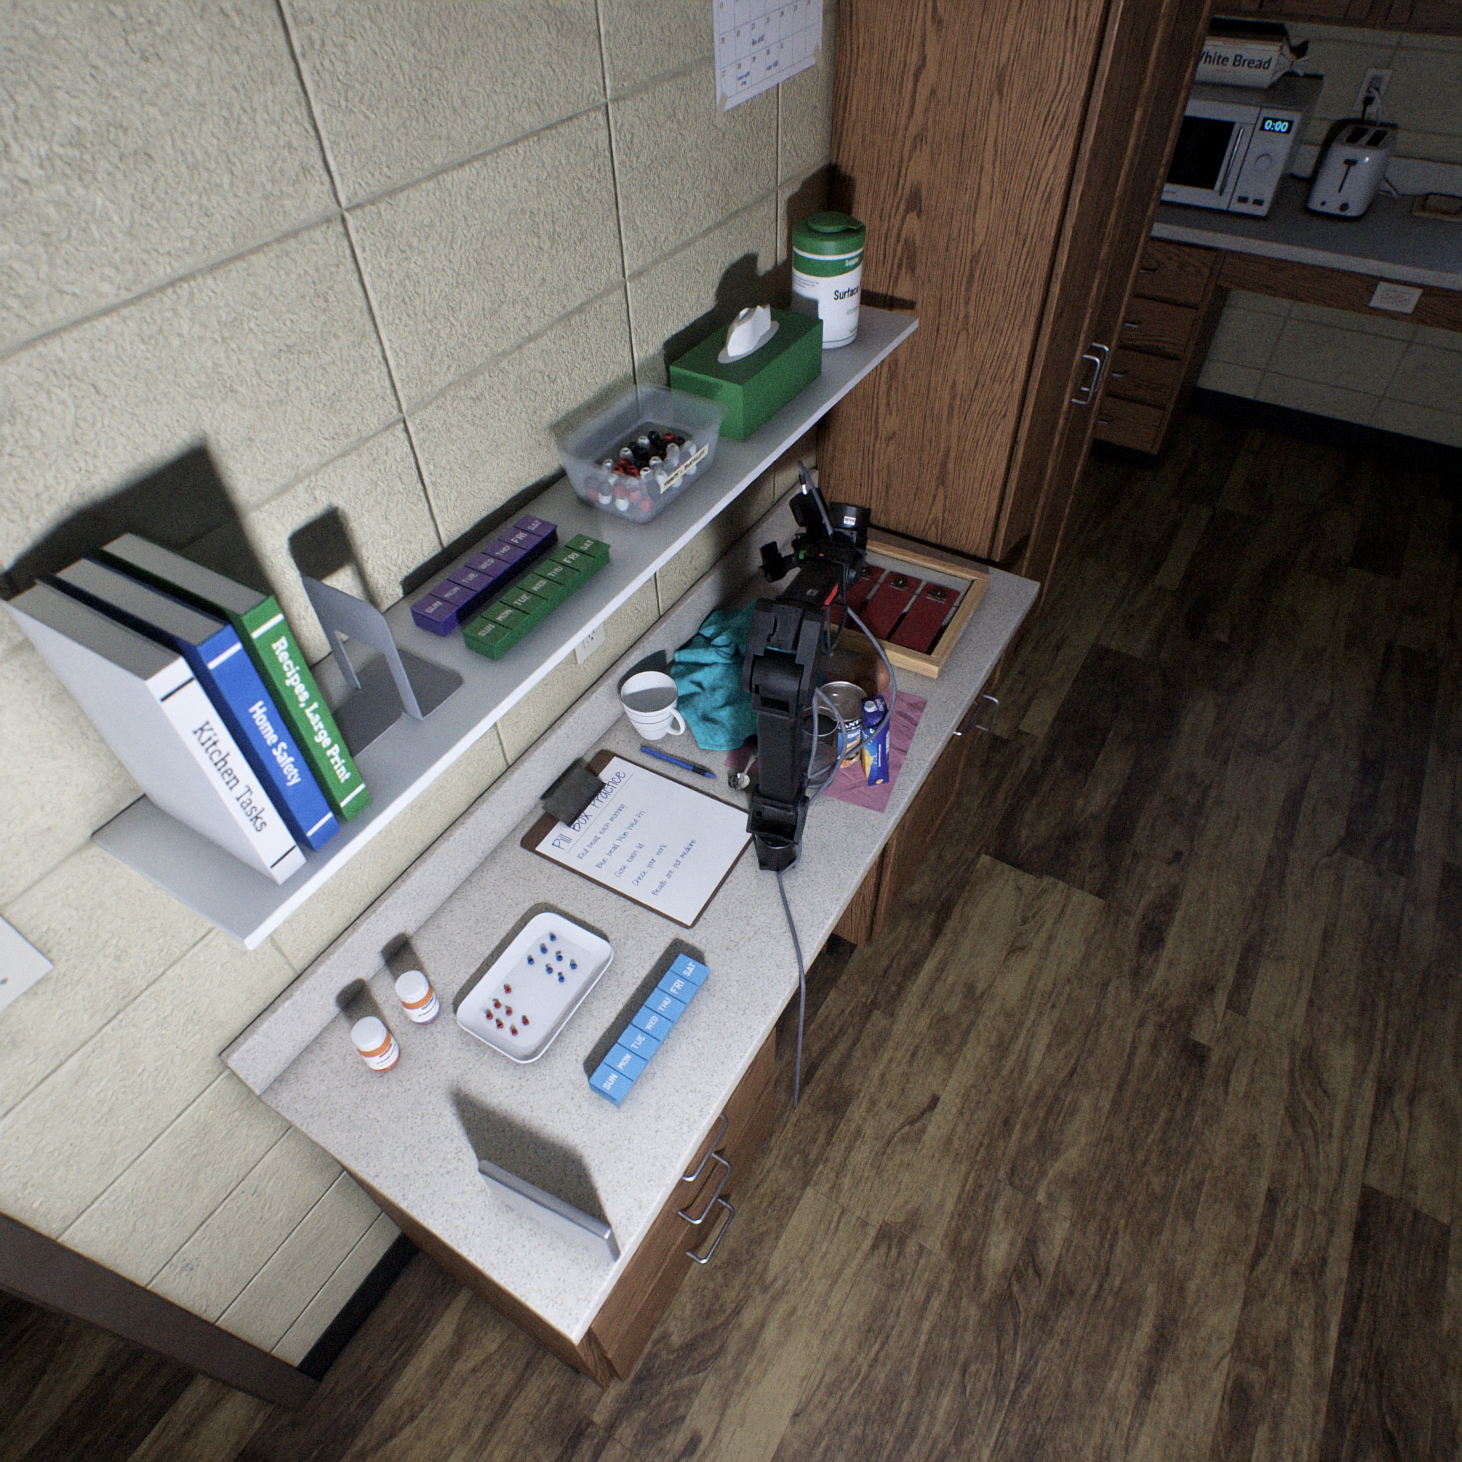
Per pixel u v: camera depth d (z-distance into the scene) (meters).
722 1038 1.240
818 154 1.544
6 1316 1.712
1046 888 2.283
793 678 1.138
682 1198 1.393
